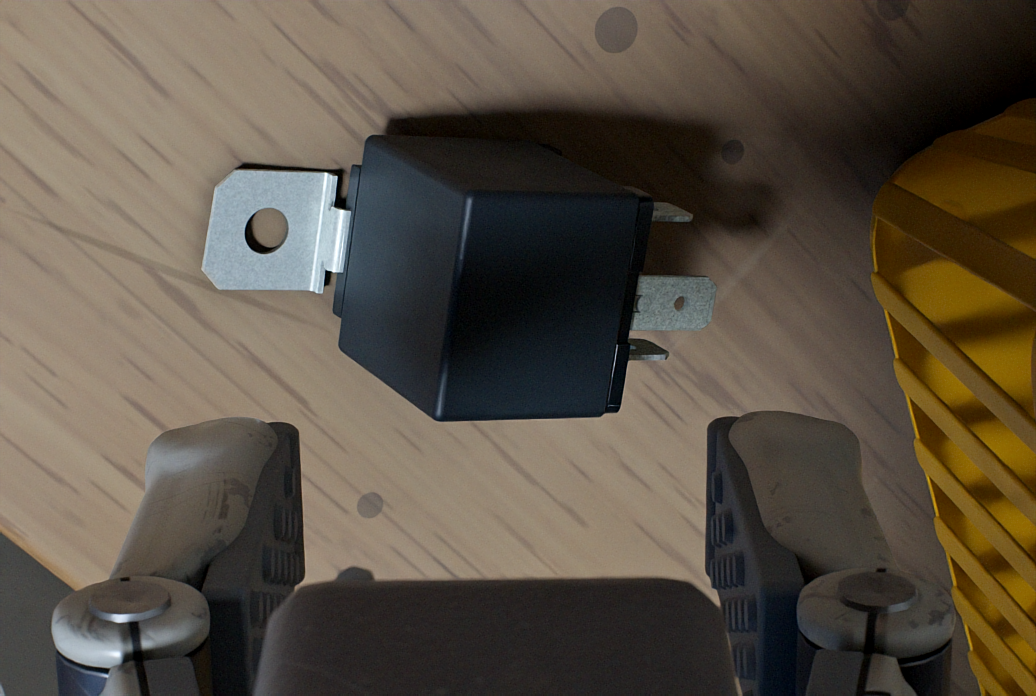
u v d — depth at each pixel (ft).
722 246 1.039
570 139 0.999
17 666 2.178
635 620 0.395
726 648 0.395
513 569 1.052
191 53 0.934
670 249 1.031
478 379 0.906
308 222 0.967
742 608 0.663
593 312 0.921
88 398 0.962
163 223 0.951
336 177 0.962
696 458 1.066
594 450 1.048
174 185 0.948
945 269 1.067
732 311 1.050
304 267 0.972
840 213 1.053
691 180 1.024
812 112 1.034
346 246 0.962
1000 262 0.886
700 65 1.009
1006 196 1.066
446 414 0.904
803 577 0.654
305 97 0.955
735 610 0.678
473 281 0.891
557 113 0.994
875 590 0.625
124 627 0.613
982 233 0.909
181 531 0.668
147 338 0.963
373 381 1.002
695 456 1.066
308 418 0.997
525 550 1.051
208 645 0.628
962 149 0.988
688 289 0.946
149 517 0.684
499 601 0.401
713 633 0.395
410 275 0.917
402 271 0.923
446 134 0.980
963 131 1.011
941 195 1.054
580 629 0.392
